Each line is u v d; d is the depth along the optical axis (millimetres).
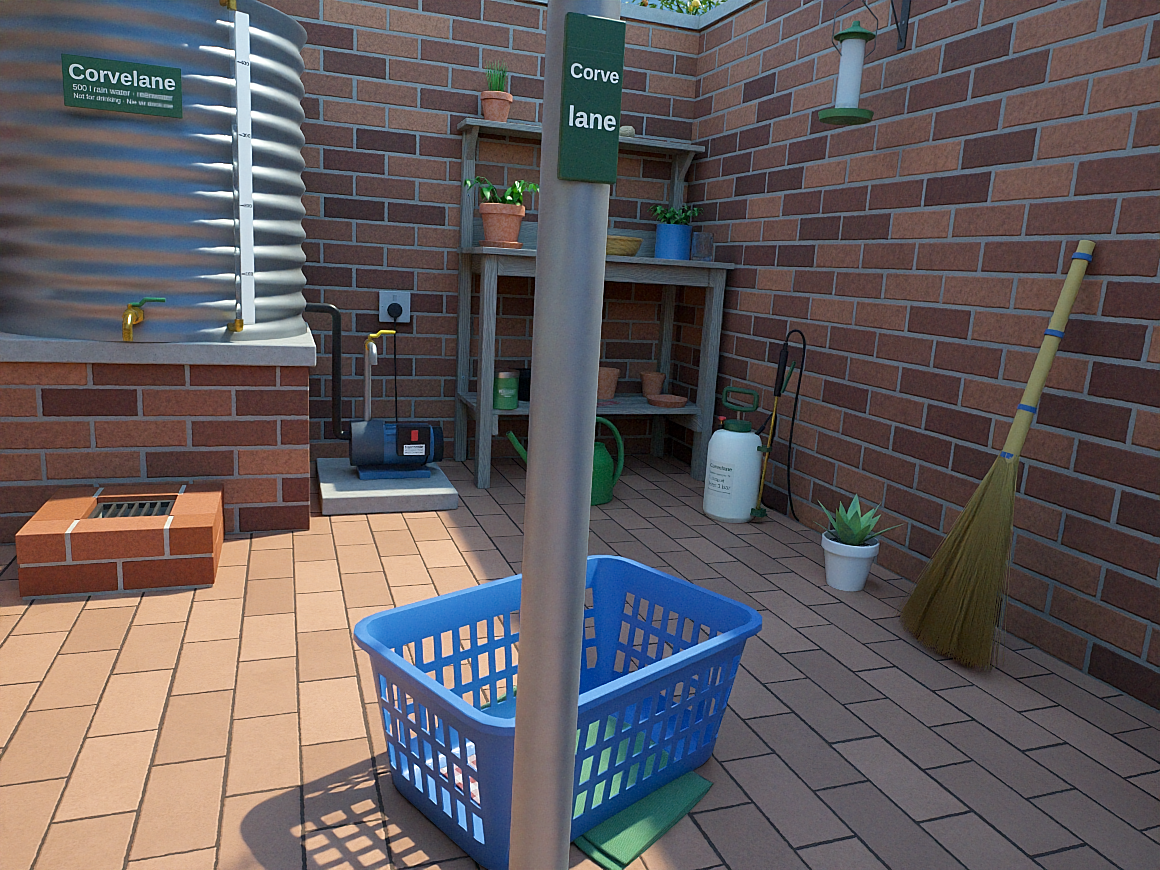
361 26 3003
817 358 2705
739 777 1364
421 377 3332
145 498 2182
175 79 2083
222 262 2265
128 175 2107
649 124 3441
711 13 3310
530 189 3018
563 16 523
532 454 585
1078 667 1827
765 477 3006
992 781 1395
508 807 1065
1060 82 1851
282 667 1635
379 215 3154
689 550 2475
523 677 617
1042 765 1451
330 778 1298
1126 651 1722
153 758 1322
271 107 2332
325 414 3234
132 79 2052
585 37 518
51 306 2139
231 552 2238
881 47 2400
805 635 1927
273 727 1428
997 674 1788
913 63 2279
